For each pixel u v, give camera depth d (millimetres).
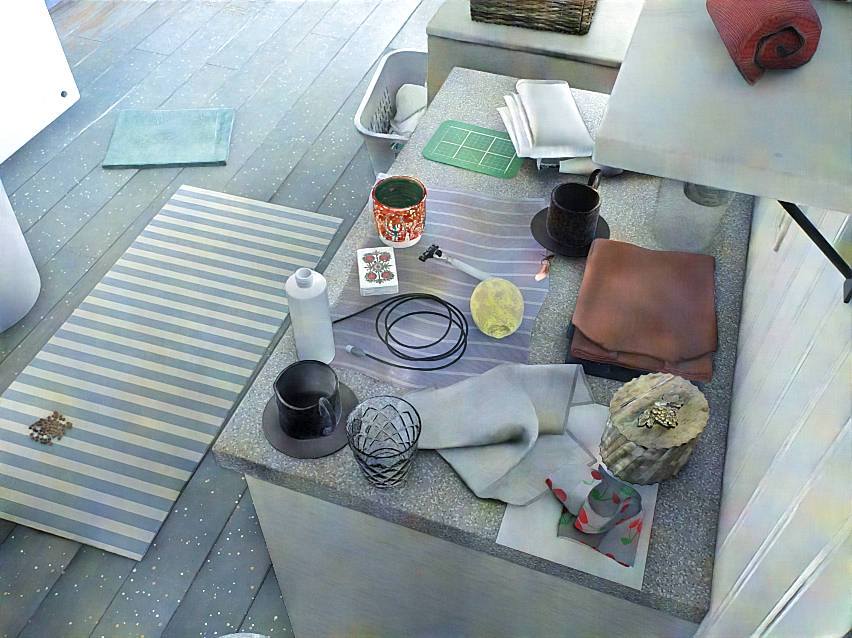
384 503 946
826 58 583
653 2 643
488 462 971
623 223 1298
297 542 1118
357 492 956
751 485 826
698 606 864
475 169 1392
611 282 1140
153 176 2854
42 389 2188
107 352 2280
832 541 549
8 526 1918
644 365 1047
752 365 986
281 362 1094
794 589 603
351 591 1180
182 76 3316
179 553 1871
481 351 1107
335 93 3237
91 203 2747
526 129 1359
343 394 1051
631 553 890
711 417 1034
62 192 2787
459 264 1210
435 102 1541
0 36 2693
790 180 492
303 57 3429
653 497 953
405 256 1240
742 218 1307
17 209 2722
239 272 2507
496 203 1329
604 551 881
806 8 523
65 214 2707
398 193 1259
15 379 2222
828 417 628
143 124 3040
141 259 2545
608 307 1106
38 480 1994
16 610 1780
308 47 3487
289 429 993
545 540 914
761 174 495
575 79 1704
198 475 2014
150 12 3690
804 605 572
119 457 2040
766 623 652
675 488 962
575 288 1195
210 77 3312
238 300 2423
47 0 3651
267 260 2546
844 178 486
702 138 515
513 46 1698
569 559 898
